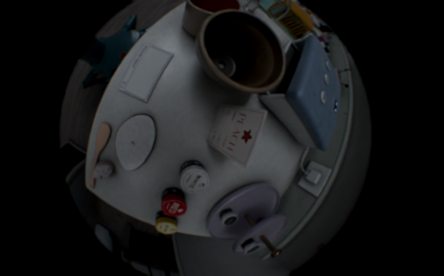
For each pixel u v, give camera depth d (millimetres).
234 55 190
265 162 276
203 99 205
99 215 783
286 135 282
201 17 114
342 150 217
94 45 253
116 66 480
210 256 460
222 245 467
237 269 297
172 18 150
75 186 342
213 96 209
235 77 196
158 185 210
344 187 196
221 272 327
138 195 201
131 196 196
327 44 281
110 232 839
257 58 160
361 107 190
